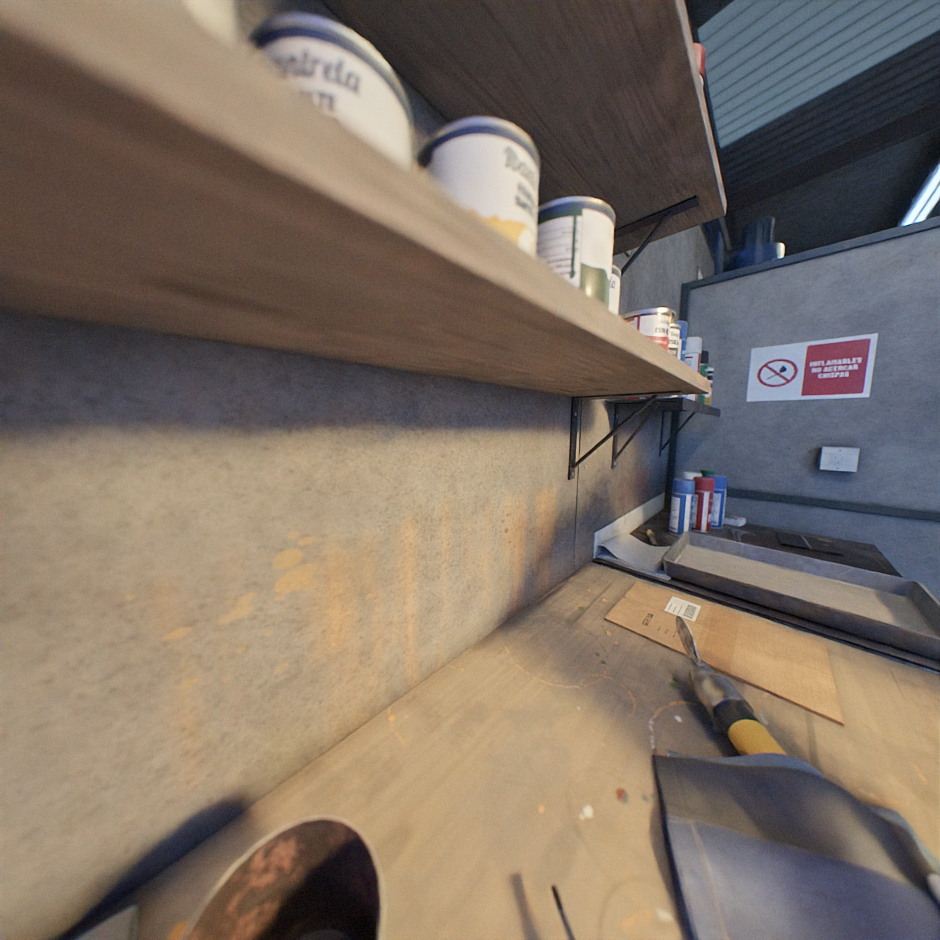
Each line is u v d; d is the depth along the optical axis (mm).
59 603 212
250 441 282
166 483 245
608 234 306
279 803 308
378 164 99
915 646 516
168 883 254
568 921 222
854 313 1034
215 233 110
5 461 192
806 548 961
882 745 370
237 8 252
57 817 219
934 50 1320
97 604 224
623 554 876
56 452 206
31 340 195
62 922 224
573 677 465
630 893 251
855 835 249
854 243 1019
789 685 448
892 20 1218
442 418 442
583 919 237
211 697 276
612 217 311
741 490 1257
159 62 64
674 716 404
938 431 936
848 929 220
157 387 237
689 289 1339
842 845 245
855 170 1932
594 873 262
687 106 385
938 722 399
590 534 858
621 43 322
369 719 396
